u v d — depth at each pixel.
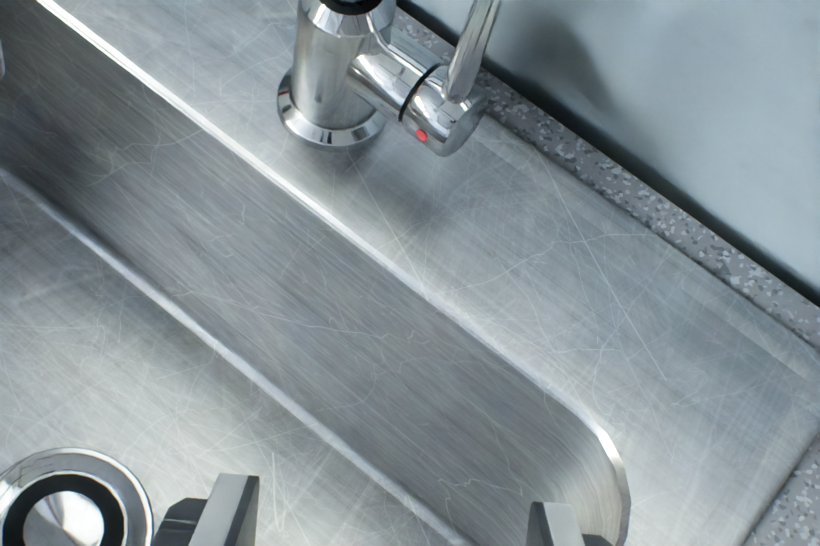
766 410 0.595
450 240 0.616
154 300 0.773
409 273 0.605
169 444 0.733
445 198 0.627
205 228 0.693
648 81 0.623
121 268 0.779
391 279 0.611
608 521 0.582
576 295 0.611
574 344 0.598
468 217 0.623
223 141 0.629
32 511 0.702
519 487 0.656
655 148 0.651
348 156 0.631
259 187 0.633
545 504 0.230
